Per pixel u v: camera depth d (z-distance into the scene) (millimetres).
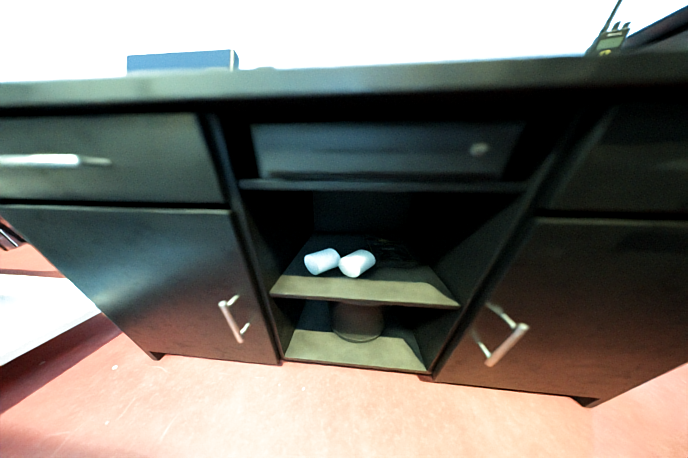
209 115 236
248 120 274
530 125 255
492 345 397
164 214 300
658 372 390
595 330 343
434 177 259
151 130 233
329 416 484
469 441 440
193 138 233
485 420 478
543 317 338
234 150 276
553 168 230
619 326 332
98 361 623
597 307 313
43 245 369
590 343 363
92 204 443
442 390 545
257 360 546
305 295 416
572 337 359
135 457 412
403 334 644
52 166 273
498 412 495
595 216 505
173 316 462
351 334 639
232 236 310
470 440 442
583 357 388
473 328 374
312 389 545
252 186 291
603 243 253
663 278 272
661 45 1735
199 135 230
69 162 223
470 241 368
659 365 378
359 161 247
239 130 284
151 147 244
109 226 325
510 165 284
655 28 1537
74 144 252
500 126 222
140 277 392
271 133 239
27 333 521
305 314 733
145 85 194
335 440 441
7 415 483
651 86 164
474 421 476
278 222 454
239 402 513
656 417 486
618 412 496
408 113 239
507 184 253
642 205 223
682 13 1395
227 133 259
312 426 465
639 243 248
